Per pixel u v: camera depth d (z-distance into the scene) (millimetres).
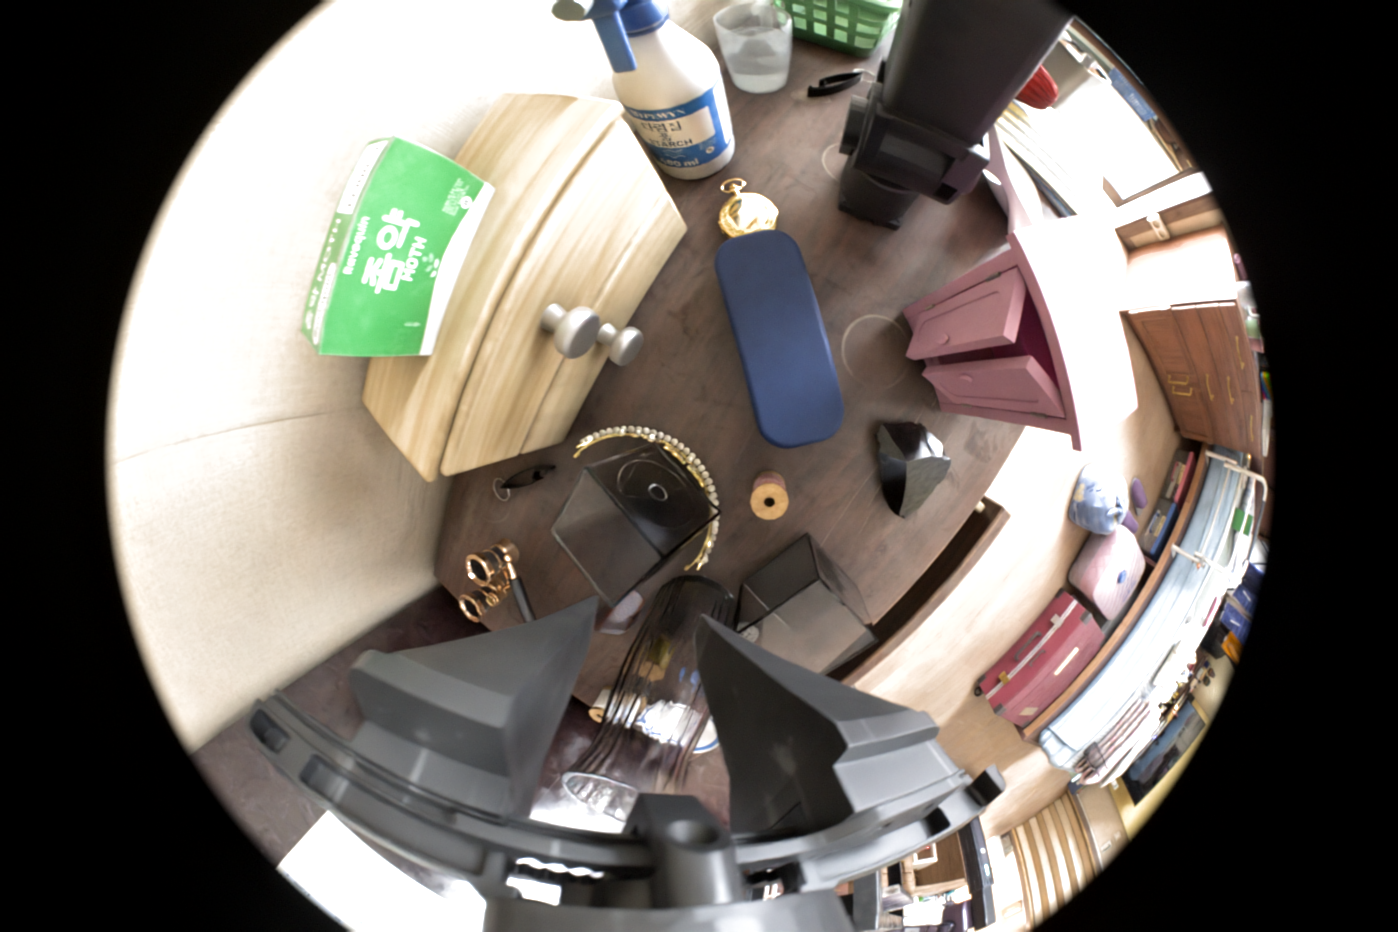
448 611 419
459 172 105
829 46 171
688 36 106
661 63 115
